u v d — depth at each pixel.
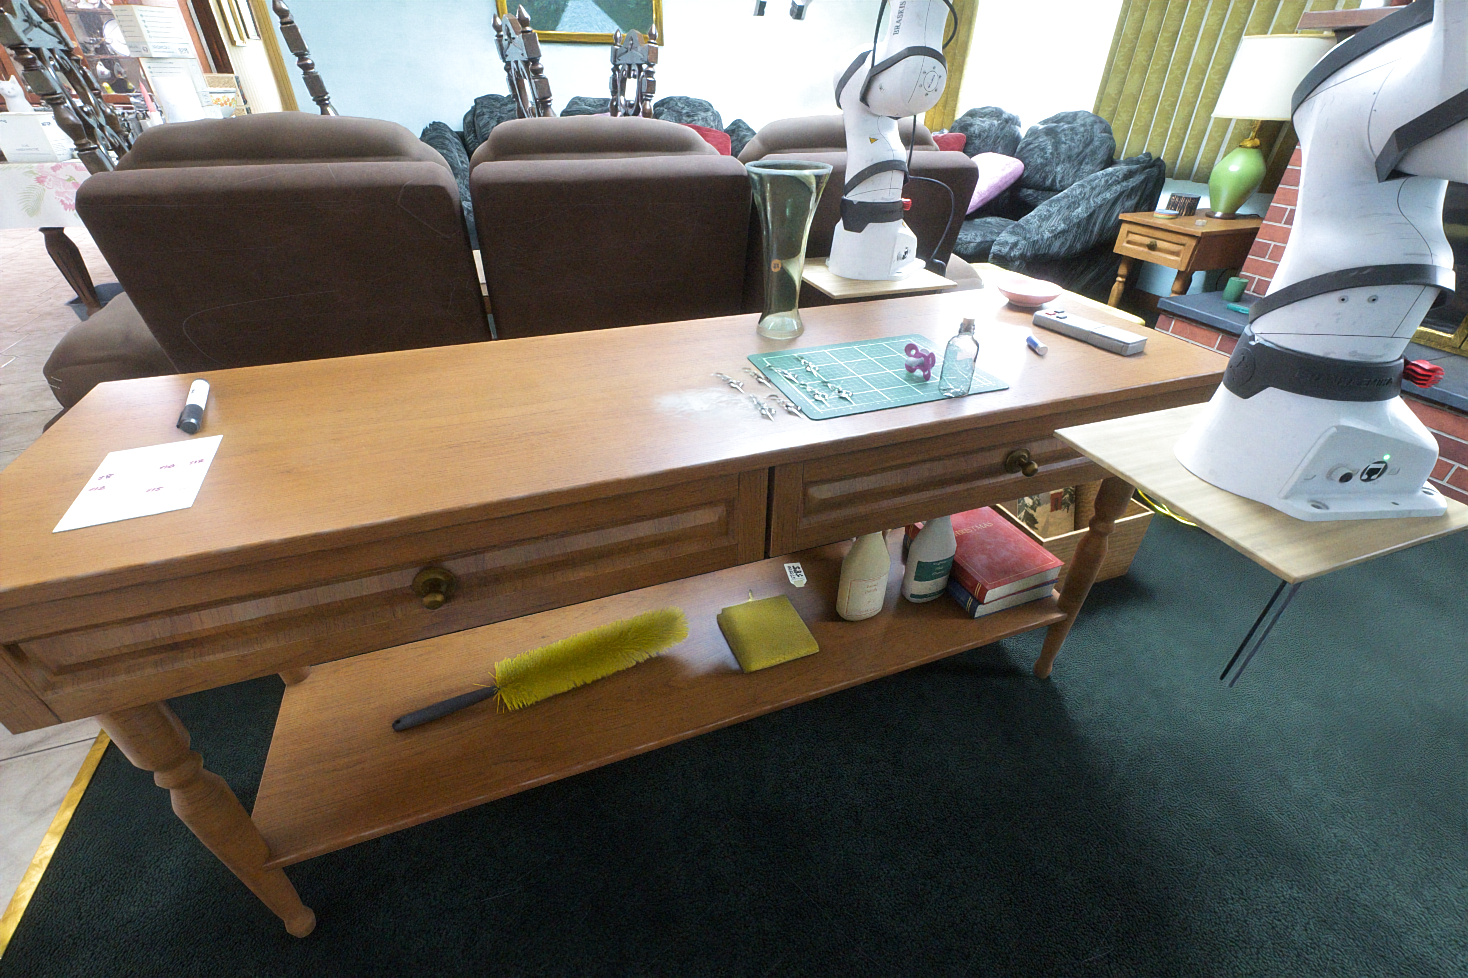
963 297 1.196
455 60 4.026
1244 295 2.701
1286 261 0.566
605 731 1.016
